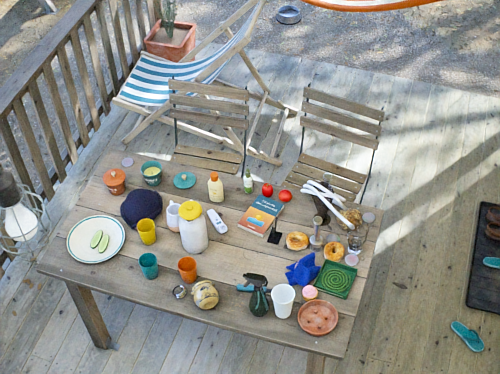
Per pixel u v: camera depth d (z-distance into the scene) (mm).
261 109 4316
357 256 2780
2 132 3293
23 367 3289
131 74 4234
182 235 2750
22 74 3405
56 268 2787
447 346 3292
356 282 2696
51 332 3423
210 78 3893
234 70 4787
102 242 2854
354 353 3297
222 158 3582
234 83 4690
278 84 4667
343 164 4147
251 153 4123
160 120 4107
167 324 3446
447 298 3482
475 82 4632
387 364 3246
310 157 3565
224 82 4403
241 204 2988
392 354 3281
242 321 2597
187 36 4583
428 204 3913
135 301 2685
